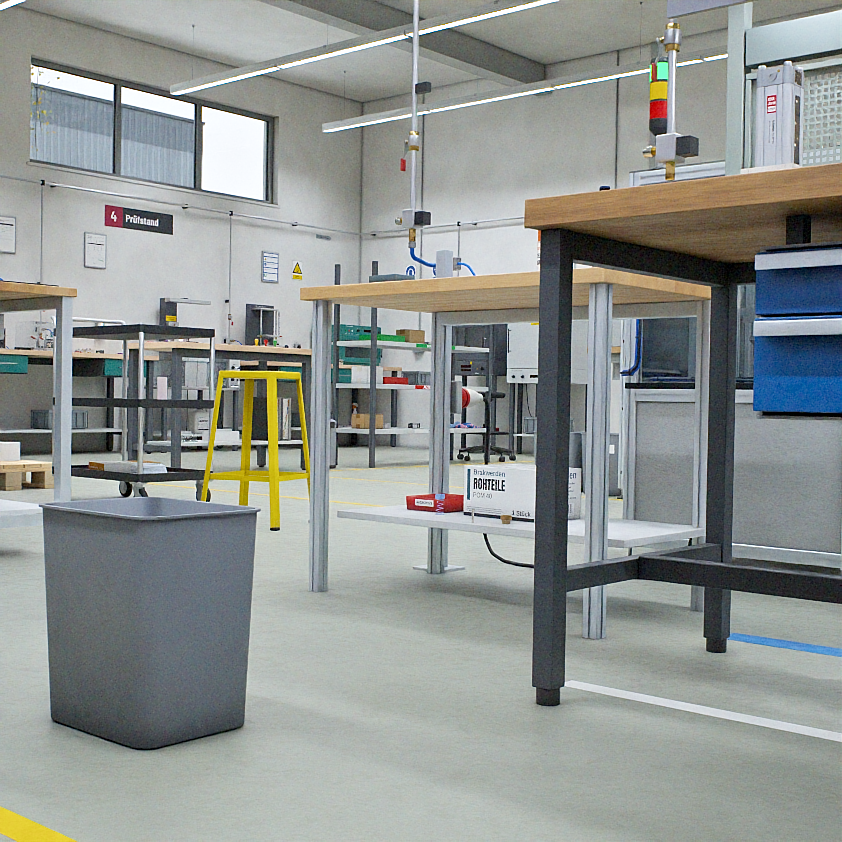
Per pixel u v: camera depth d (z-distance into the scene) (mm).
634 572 2349
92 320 6320
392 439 13587
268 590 3382
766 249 1934
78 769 1738
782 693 2271
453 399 3853
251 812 1572
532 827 1535
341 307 13904
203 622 1897
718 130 11092
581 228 2124
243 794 1643
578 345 11634
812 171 1779
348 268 13973
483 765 1793
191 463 9622
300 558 4066
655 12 10627
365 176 14056
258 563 3926
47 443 11080
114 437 11626
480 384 12944
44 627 2789
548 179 12349
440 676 2367
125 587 1836
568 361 2152
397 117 12215
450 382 3856
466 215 13062
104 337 6103
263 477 4935
